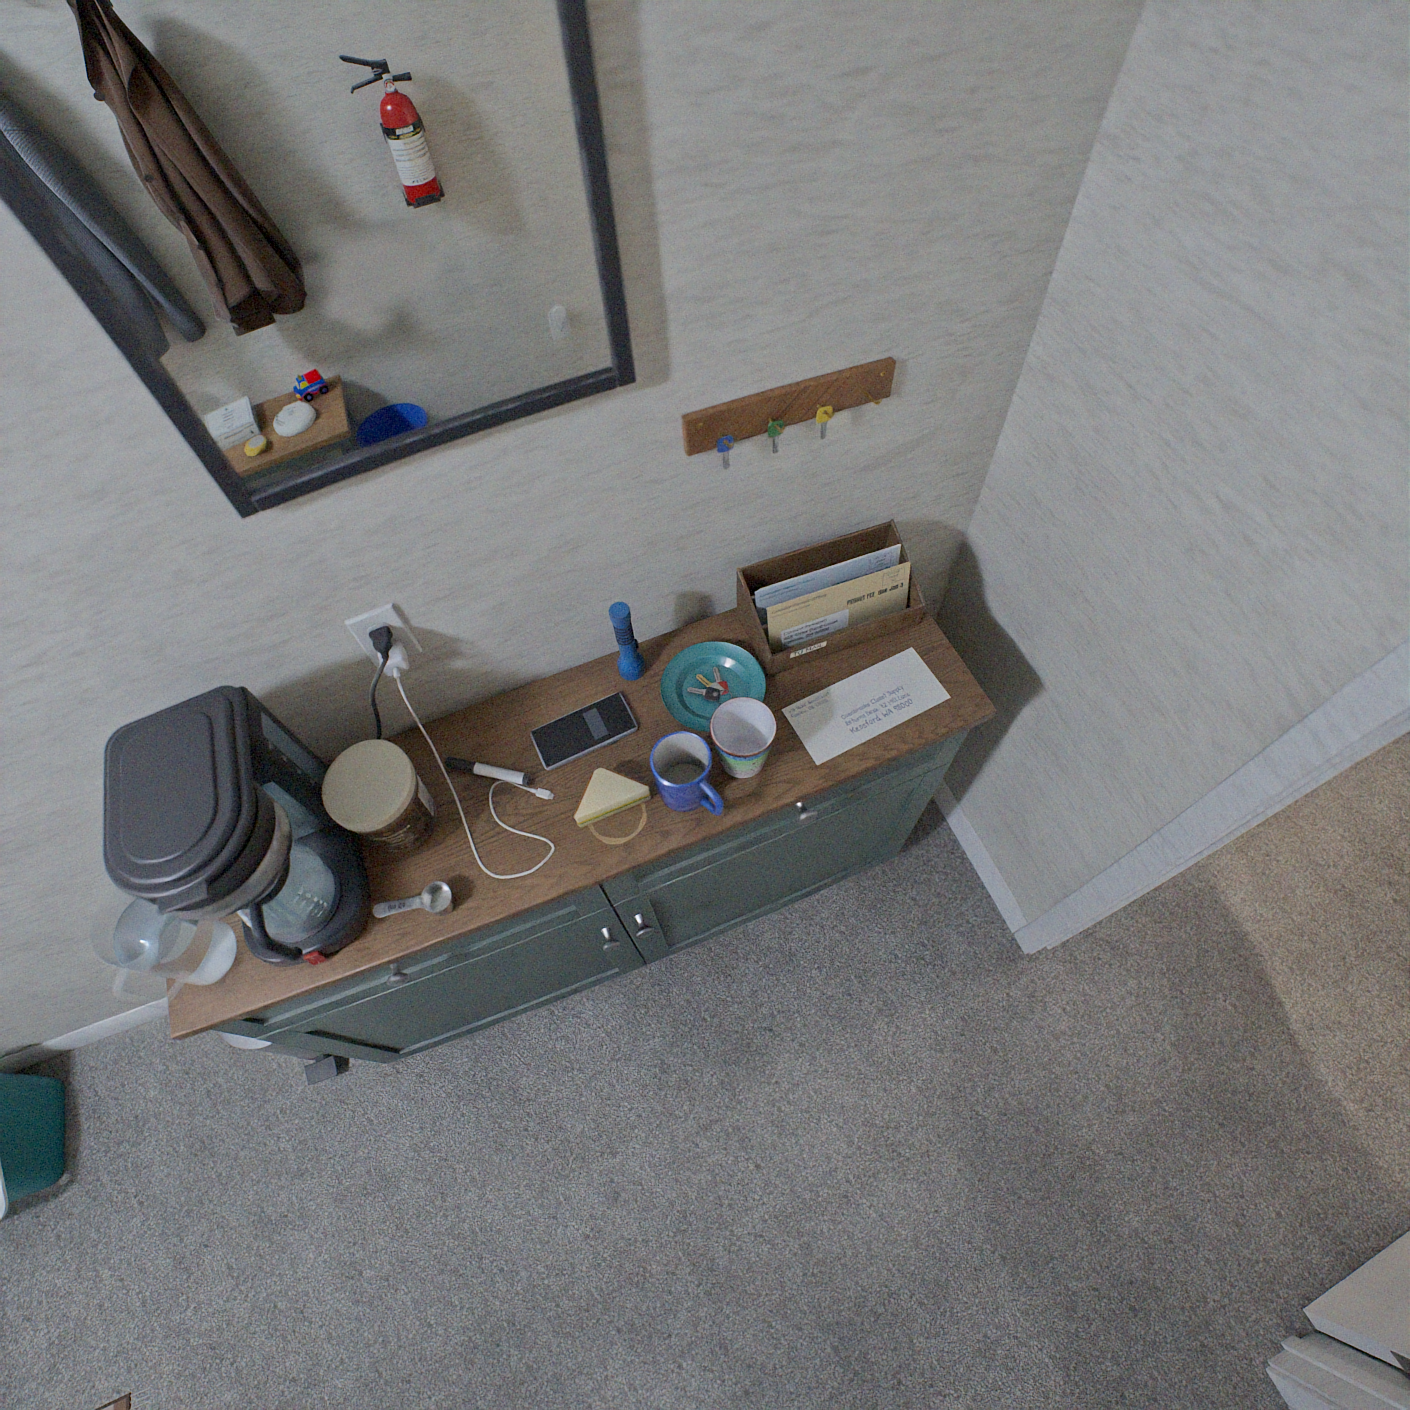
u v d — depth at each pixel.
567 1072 1.621
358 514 0.814
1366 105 0.527
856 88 0.625
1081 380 0.937
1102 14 0.642
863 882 1.810
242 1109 1.588
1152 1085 1.513
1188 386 0.780
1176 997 1.606
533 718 1.144
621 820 1.054
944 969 1.690
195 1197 1.490
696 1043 1.642
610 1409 1.275
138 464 0.651
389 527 0.848
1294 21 0.549
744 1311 1.353
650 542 1.051
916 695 1.127
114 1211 1.478
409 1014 1.305
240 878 0.747
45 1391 1.321
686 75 0.568
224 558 0.781
